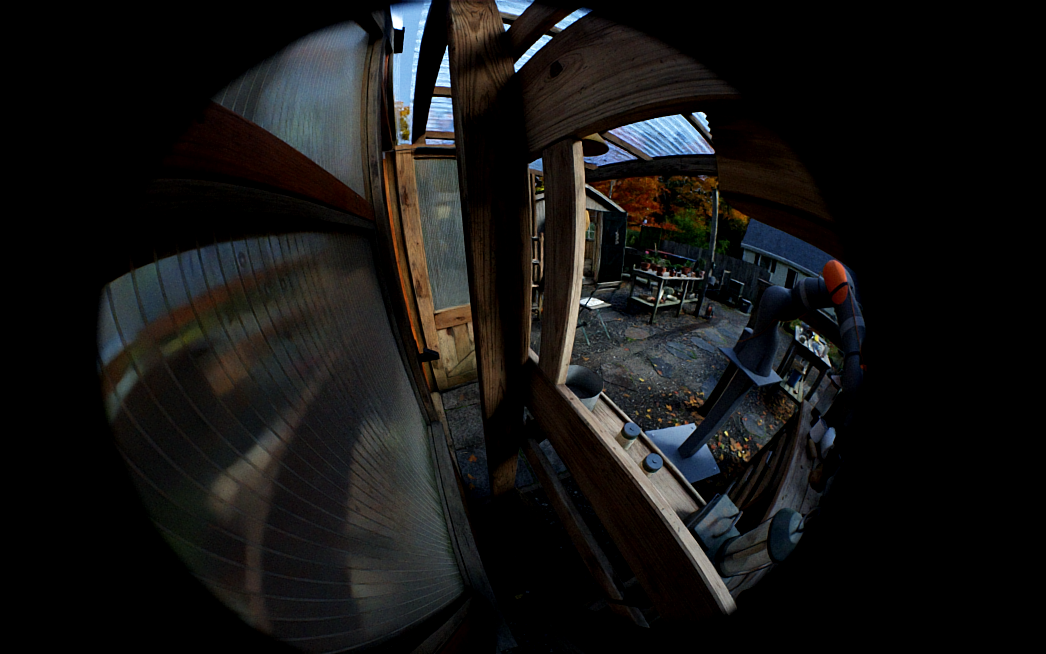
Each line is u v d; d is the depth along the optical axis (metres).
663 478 0.257
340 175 0.169
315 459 0.086
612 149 1.199
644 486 0.159
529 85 0.123
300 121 0.059
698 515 0.140
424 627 0.057
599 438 0.229
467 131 0.176
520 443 0.558
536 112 0.149
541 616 0.345
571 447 0.297
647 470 0.244
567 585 0.399
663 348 2.199
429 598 0.102
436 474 0.469
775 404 0.957
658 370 1.841
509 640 0.104
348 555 0.065
